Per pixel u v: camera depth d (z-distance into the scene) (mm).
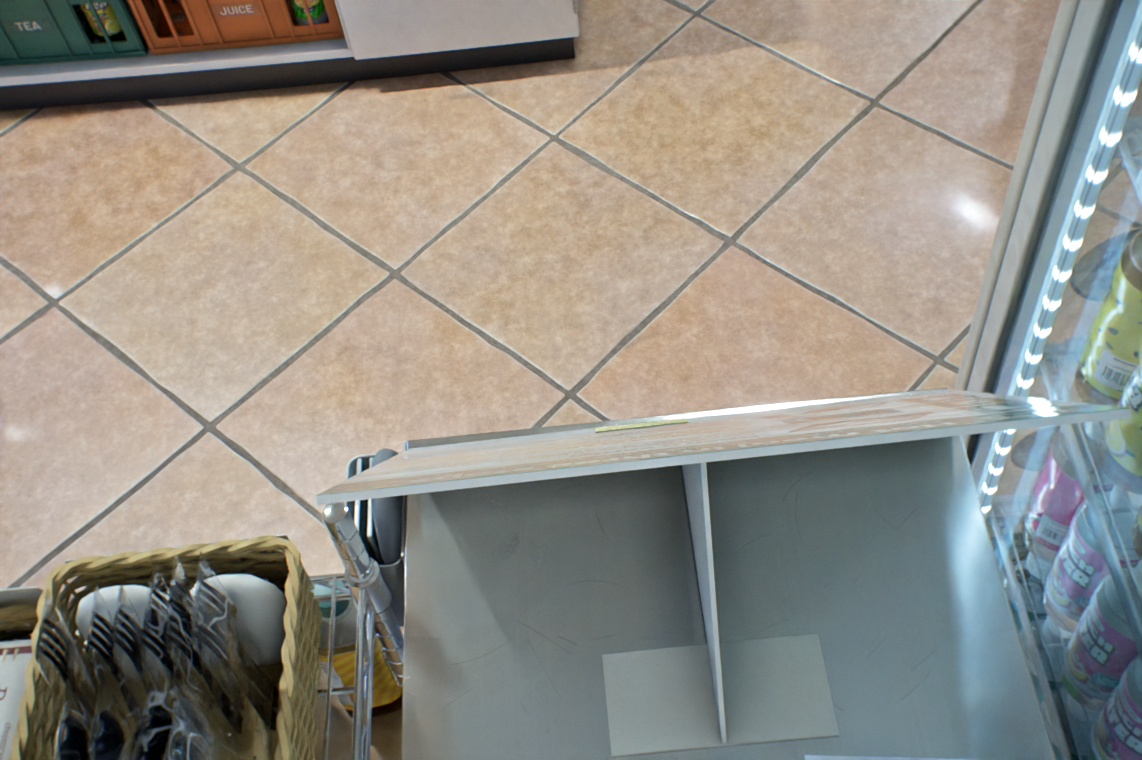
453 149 2745
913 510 993
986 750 891
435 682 950
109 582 926
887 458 1020
